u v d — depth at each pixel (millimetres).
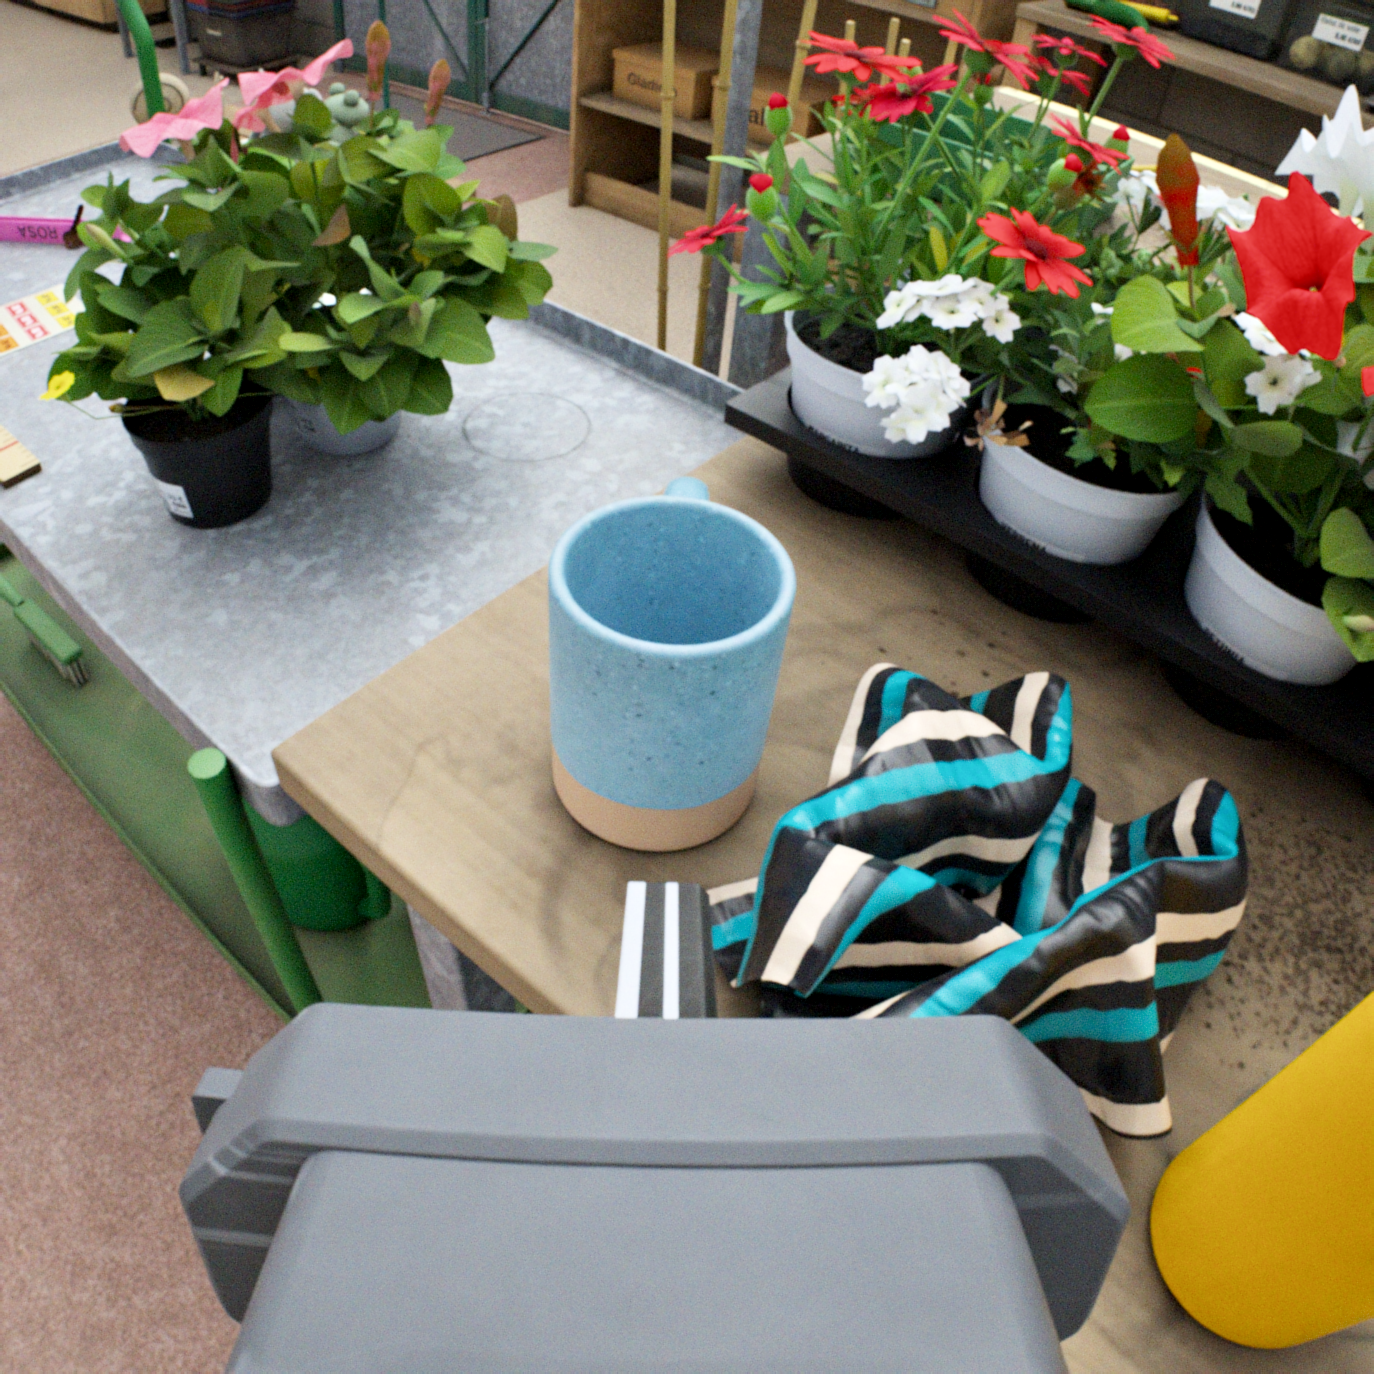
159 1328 887
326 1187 105
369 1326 89
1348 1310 235
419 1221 102
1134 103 2181
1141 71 2127
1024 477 456
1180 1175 294
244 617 660
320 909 1023
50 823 1288
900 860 348
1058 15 1756
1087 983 306
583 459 808
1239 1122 270
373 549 716
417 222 662
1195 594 452
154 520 722
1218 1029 357
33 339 897
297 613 667
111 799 1141
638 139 2843
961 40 394
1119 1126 304
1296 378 367
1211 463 411
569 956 362
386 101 800
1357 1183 212
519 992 366
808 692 460
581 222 2727
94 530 710
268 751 587
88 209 1126
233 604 668
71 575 675
